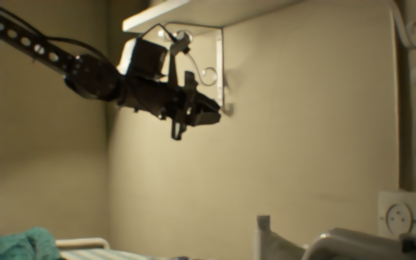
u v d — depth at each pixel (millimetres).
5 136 1680
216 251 1315
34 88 1732
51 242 1297
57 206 1759
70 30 1796
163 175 1530
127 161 1722
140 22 1239
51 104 1759
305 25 1066
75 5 1806
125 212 1735
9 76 1691
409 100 861
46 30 1755
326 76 1020
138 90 1004
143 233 1632
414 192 844
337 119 997
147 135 1610
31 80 1727
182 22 1241
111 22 1841
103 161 1844
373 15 922
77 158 1799
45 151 1745
